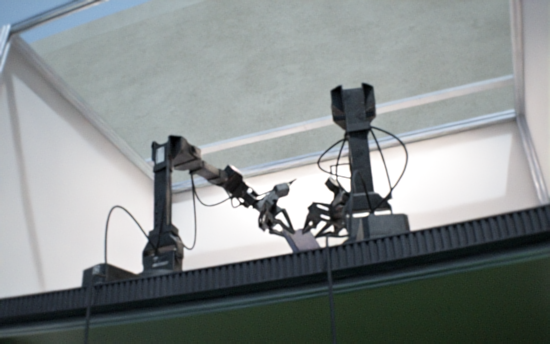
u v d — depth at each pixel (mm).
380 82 2576
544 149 1859
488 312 1273
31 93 1803
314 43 2813
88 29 3486
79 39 3468
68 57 3418
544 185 1982
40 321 1141
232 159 2640
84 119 2070
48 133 1851
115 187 2179
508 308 1259
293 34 2887
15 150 1680
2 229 1559
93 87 3201
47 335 1321
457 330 1383
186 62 3043
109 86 3158
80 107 2036
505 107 2313
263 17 3017
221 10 3152
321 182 2334
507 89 2348
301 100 2671
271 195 1696
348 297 1133
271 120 2673
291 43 2862
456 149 2202
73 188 1925
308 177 2365
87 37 3449
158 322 1235
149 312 1067
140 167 2372
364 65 2650
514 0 1655
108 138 2191
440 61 2525
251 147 2637
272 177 2423
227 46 2999
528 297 1202
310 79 2713
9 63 1721
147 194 2403
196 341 1366
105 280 1152
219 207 2441
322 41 2803
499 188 2068
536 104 1827
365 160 1261
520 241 881
